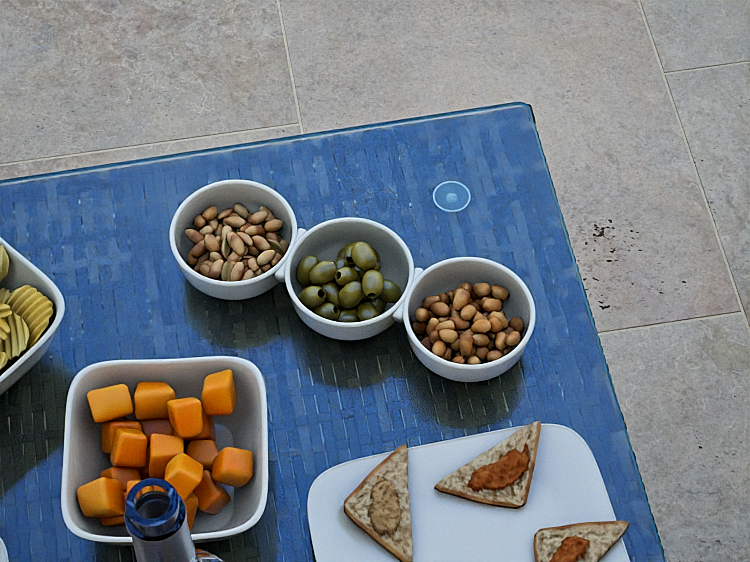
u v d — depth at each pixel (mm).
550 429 1226
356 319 1266
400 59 1918
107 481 1161
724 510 1617
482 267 1272
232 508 1203
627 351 1712
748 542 1600
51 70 1913
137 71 1911
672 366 1702
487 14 1953
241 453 1180
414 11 1956
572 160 1840
